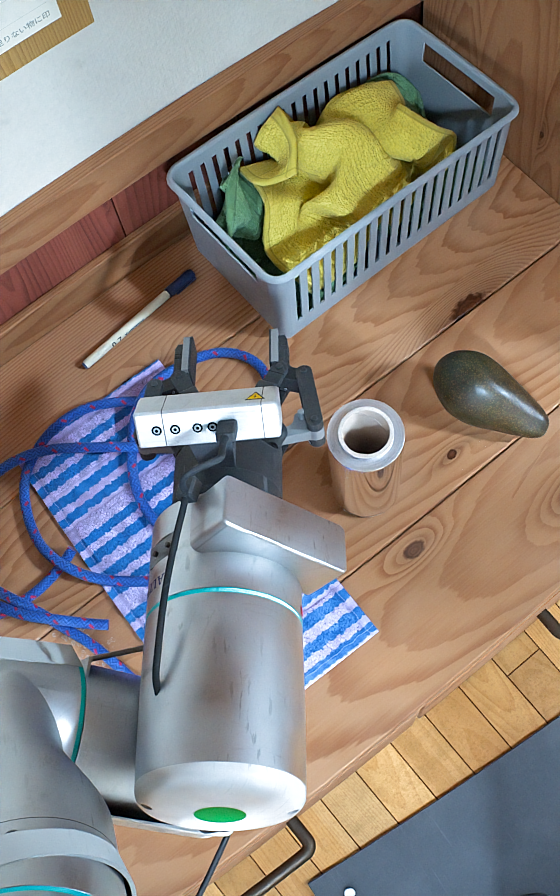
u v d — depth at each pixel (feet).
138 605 2.846
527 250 3.190
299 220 2.966
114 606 2.864
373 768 5.193
